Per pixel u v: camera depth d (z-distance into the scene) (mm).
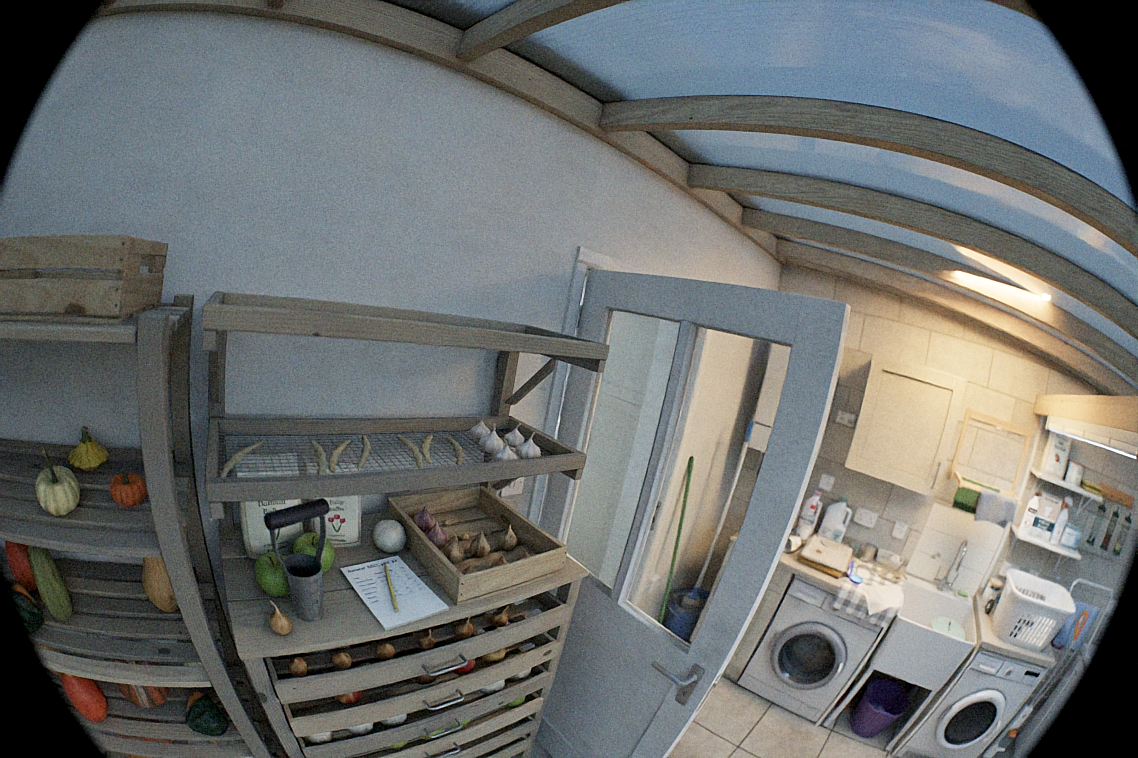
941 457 1547
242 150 640
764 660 1885
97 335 290
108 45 235
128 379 566
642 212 1520
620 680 1178
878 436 1834
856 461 1910
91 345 478
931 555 1690
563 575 982
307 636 564
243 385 782
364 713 630
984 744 641
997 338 1479
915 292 1721
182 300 598
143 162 471
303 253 816
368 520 1017
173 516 401
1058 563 938
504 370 1214
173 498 401
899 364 1755
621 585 1214
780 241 2316
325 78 706
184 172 558
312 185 783
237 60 538
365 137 828
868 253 1508
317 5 578
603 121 1217
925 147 561
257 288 761
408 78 841
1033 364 1281
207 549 729
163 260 522
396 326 644
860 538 2067
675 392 1116
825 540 1989
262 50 569
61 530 252
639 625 1139
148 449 367
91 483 396
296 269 814
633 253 1539
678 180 1560
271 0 482
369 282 945
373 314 886
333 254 866
